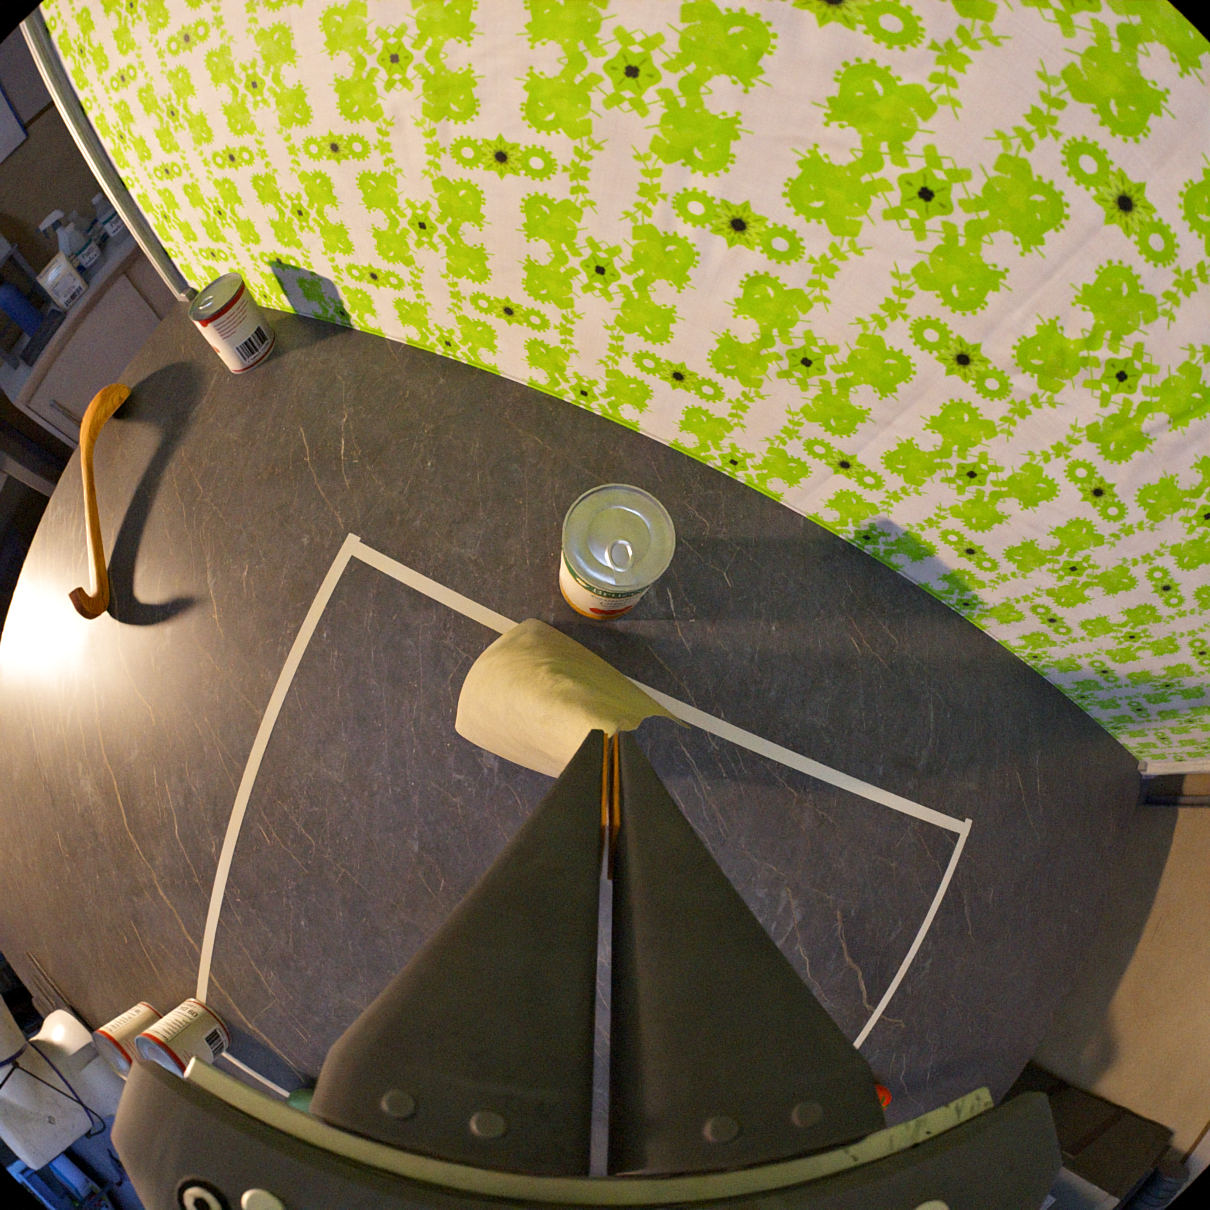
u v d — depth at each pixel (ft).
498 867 0.267
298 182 0.790
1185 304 0.224
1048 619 1.197
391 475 1.380
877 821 1.319
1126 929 1.957
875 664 1.426
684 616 1.387
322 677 1.235
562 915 0.234
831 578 1.468
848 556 1.493
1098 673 1.229
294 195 0.841
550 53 0.419
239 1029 0.890
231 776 1.129
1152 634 0.857
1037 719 1.472
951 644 1.479
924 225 0.492
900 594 1.490
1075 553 0.890
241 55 0.315
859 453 1.107
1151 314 0.300
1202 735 0.935
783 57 0.327
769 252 0.711
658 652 1.358
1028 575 1.097
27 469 1.635
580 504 1.051
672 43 0.360
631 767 0.386
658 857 0.286
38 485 1.808
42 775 0.936
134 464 1.274
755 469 1.402
